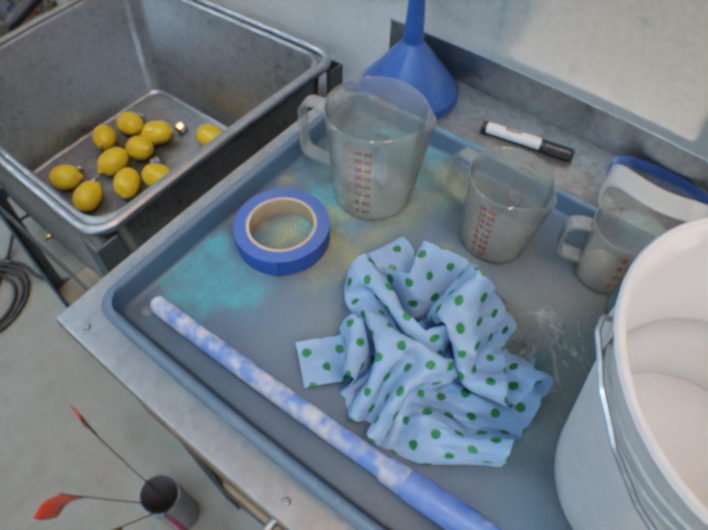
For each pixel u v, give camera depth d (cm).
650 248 36.5
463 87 85.9
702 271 42.1
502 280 63.6
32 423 141.4
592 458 38.6
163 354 54.1
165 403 54.8
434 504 46.3
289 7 104.5
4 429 139.9
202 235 65.9
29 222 183.1
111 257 73.2
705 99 67.5
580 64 76.0
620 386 32.4
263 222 68.1
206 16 105.3
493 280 63.6
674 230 37.5
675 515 29.1
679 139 73.6
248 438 49.6
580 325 60.2
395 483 47.7
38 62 105.6
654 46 67.5
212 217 66.0
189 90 125.6
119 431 141.3
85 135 123.3
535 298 62.2
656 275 40.4
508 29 79.5
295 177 72.7
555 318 60.7
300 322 60.0
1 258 173.8
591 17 70.4
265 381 53.4
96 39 114.0
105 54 117.6
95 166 117.8
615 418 33.5
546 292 62.7
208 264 64.3
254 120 83.8
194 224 64.2
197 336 56.4
